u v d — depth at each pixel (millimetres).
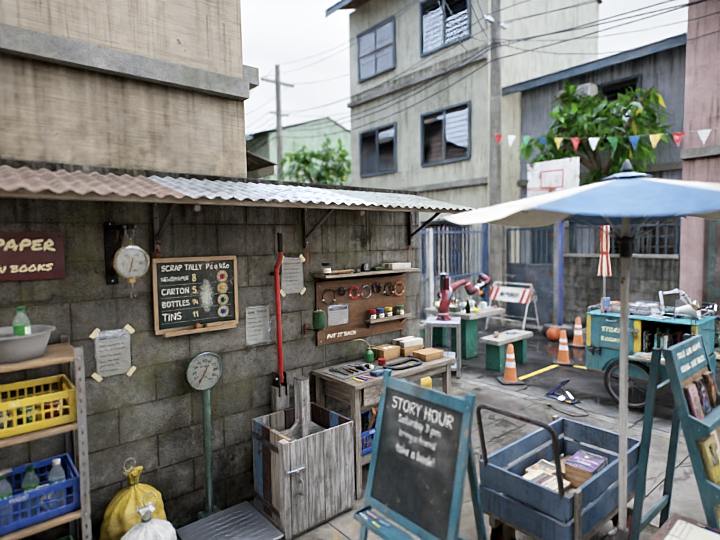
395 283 4039
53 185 1992
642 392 5301
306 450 2825
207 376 2911
